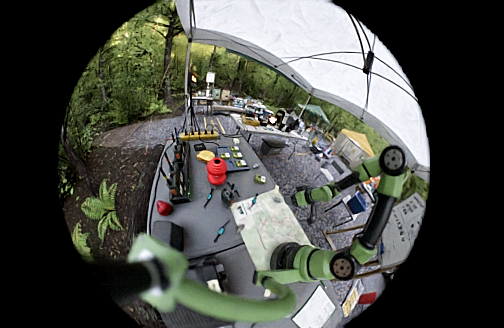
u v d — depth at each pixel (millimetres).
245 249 292
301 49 624
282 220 414
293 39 491
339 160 4882
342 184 167
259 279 134
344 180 159
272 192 531
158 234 165
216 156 633
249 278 209
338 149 4990
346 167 4485
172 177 293
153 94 4998
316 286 163
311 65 892
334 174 2772
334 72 762
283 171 1926
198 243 266
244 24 378
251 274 222
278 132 1434
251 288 180
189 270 126
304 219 1200
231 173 559
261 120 1387
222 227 328
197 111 3157
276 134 1374
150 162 909
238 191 484
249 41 687
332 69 745
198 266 143
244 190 497
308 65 922
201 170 515
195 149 618
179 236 229
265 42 670
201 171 510
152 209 282
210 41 577
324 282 168
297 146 3381
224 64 6749
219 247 277
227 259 251
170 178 274
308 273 132
